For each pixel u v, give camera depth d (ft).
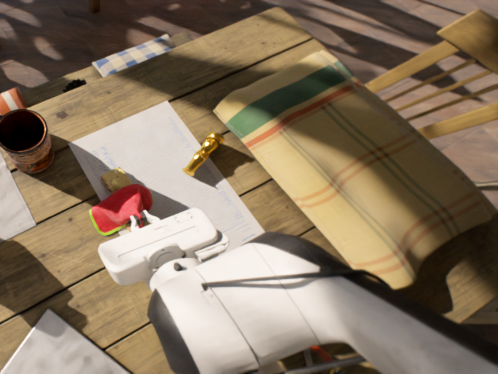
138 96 2.209
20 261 1.792
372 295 0.508
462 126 2.607
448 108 5.095
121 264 1.325
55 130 2.105
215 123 2.131
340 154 1.911
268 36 2.421
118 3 5.918
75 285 1.747
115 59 3.339
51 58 5.424
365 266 1.674
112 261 1.361
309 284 0.641
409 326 0.418
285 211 1.907
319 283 0.615
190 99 2.202
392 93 5.195
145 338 1.651
